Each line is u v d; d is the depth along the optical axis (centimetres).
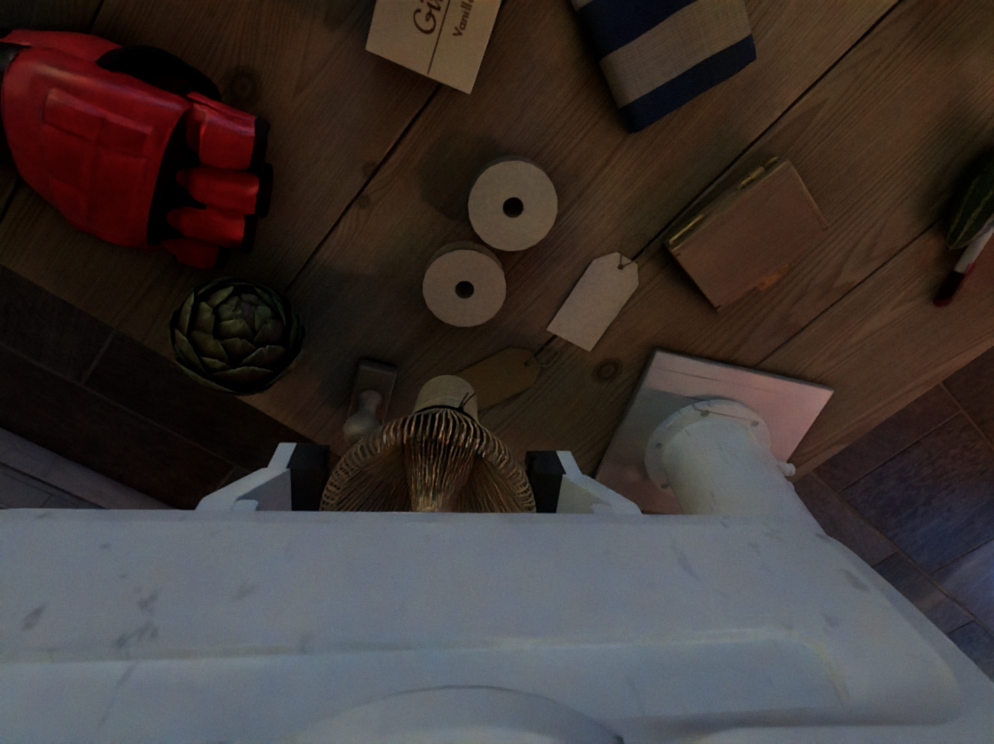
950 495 173.7
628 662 9.8
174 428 143.4
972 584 198.5
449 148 40.8
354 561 11.0
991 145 43.0
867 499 172.5
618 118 40.4
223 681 8.6
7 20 35.3
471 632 9.7
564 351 50.3
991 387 152.3
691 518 13.8
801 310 49.6
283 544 11.2
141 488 153.1
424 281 43.7
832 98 40.5
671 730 8.1
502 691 7.2
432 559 11.3
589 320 48.6
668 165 42.3
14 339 127.9
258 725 8.0
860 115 41.3
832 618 11.0
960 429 159.7
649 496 59.2
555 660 9.6
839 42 38.7
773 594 11.4
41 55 30.2
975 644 219.1
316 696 8.5
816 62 39.3
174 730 7.8
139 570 10.1
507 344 49.6
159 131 31.9
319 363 49.5
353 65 37.7
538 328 49.0
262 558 10.8
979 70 40.1
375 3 35.9
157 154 32.6
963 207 43.2
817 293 48.8
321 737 6.8
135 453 146.8
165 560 10.4
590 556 11.9
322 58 37.3
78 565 10.1
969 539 185.4
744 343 51.0
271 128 39.4
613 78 37.5
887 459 164.5
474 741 6.6
